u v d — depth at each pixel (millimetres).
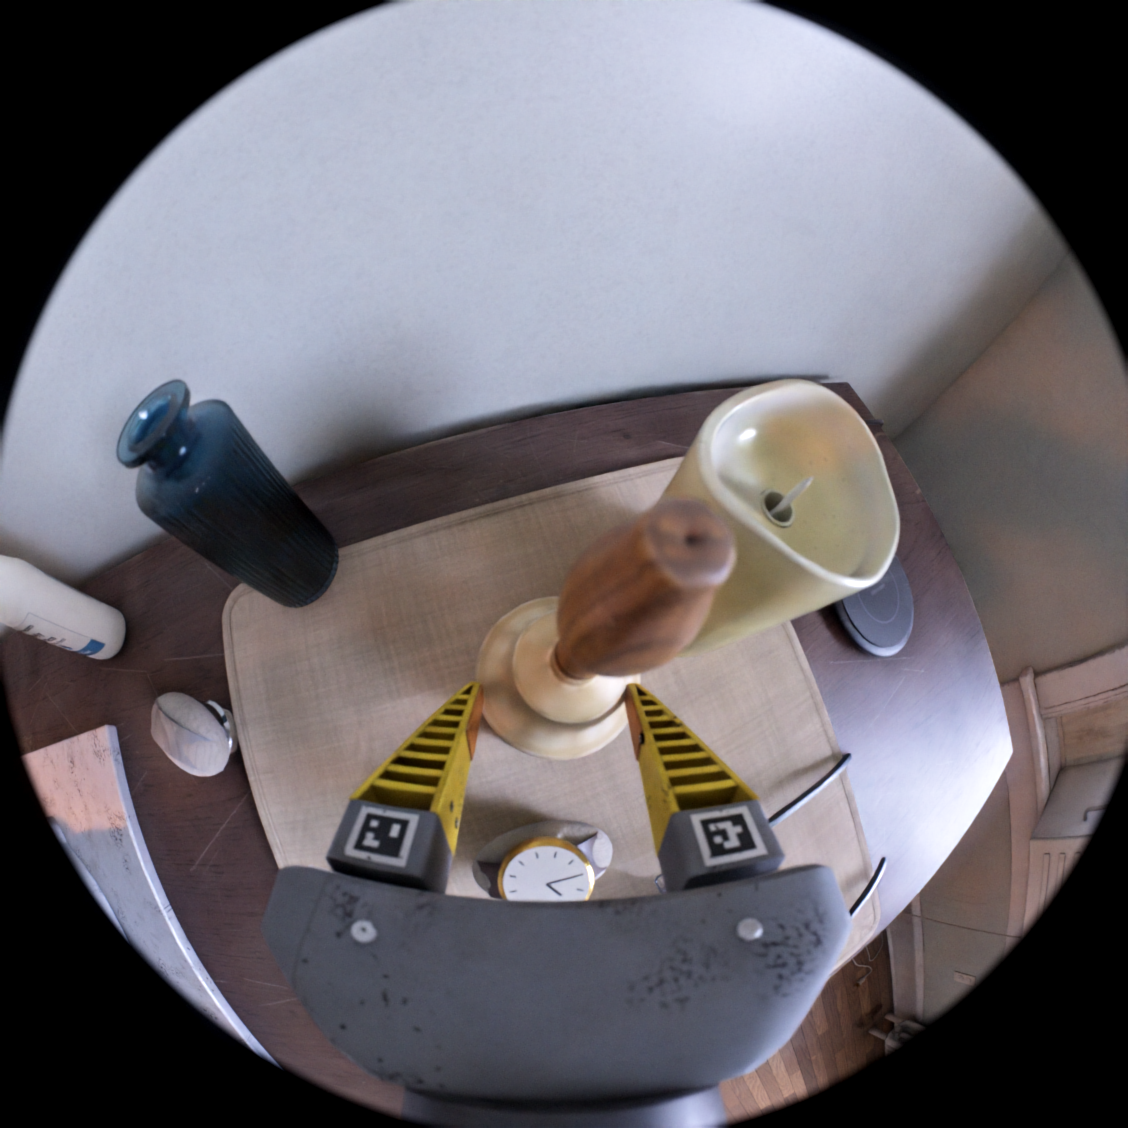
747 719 196
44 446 76
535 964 51
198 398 141
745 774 184
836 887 62
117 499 148
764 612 119
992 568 519
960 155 82
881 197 143
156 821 115
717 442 128
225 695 161
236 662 166
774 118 99
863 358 349
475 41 52
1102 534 250
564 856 126
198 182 53
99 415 99
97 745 110
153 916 74
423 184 109
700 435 117
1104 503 237
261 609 180
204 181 55
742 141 115
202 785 137
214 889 111
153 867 98
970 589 581
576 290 194
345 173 89
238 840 131
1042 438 345
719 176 137
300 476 238
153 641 159
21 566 63
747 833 87
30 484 78
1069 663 331
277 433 195
